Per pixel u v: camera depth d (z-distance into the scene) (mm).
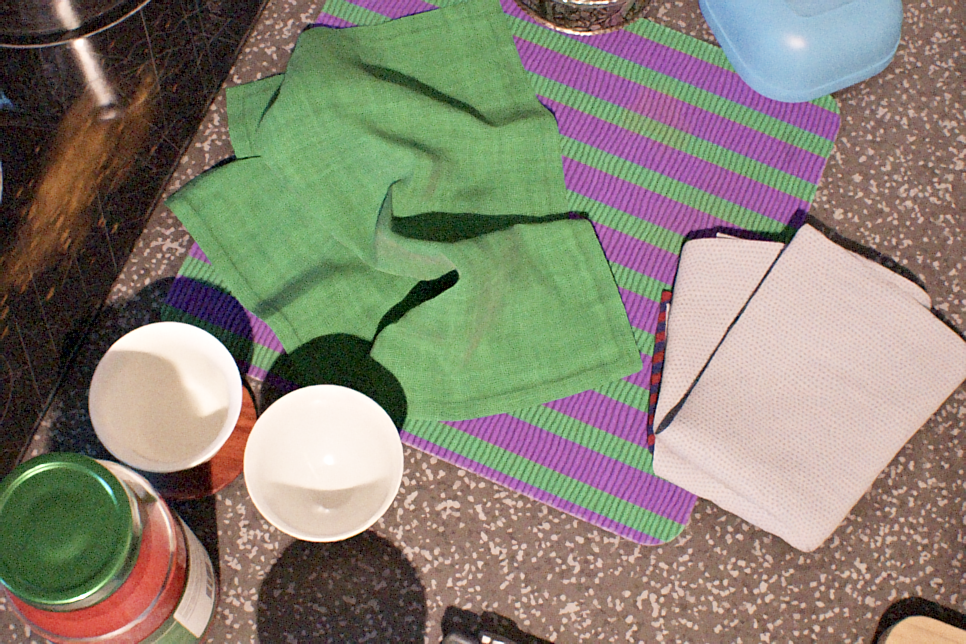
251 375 746
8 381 742
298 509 699
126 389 707
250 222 768
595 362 744
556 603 710
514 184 779
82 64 804
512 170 782
